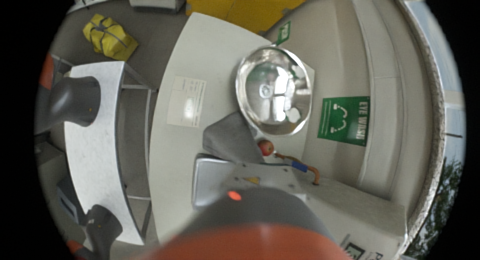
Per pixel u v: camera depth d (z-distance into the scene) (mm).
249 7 814
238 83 280
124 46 601
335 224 179
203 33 345
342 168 422
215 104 399
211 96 390
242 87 327
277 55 343
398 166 198
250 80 348
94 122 283
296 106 415
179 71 334
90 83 221
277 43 337
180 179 368
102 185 304
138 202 940
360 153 365
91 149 277
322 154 526
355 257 102
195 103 368
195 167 358
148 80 930
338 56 483
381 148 267
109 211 303
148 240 953
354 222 146
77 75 175
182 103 350
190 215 389
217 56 380
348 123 429
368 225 120
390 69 231
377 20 219
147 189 1000
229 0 741
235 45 401
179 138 359
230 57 400
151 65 918
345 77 454
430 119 110
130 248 774
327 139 513
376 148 283
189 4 757
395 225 84
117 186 352
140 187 961
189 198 385
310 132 612
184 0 843
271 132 347
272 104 400
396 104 224
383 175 240
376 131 291
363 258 88
